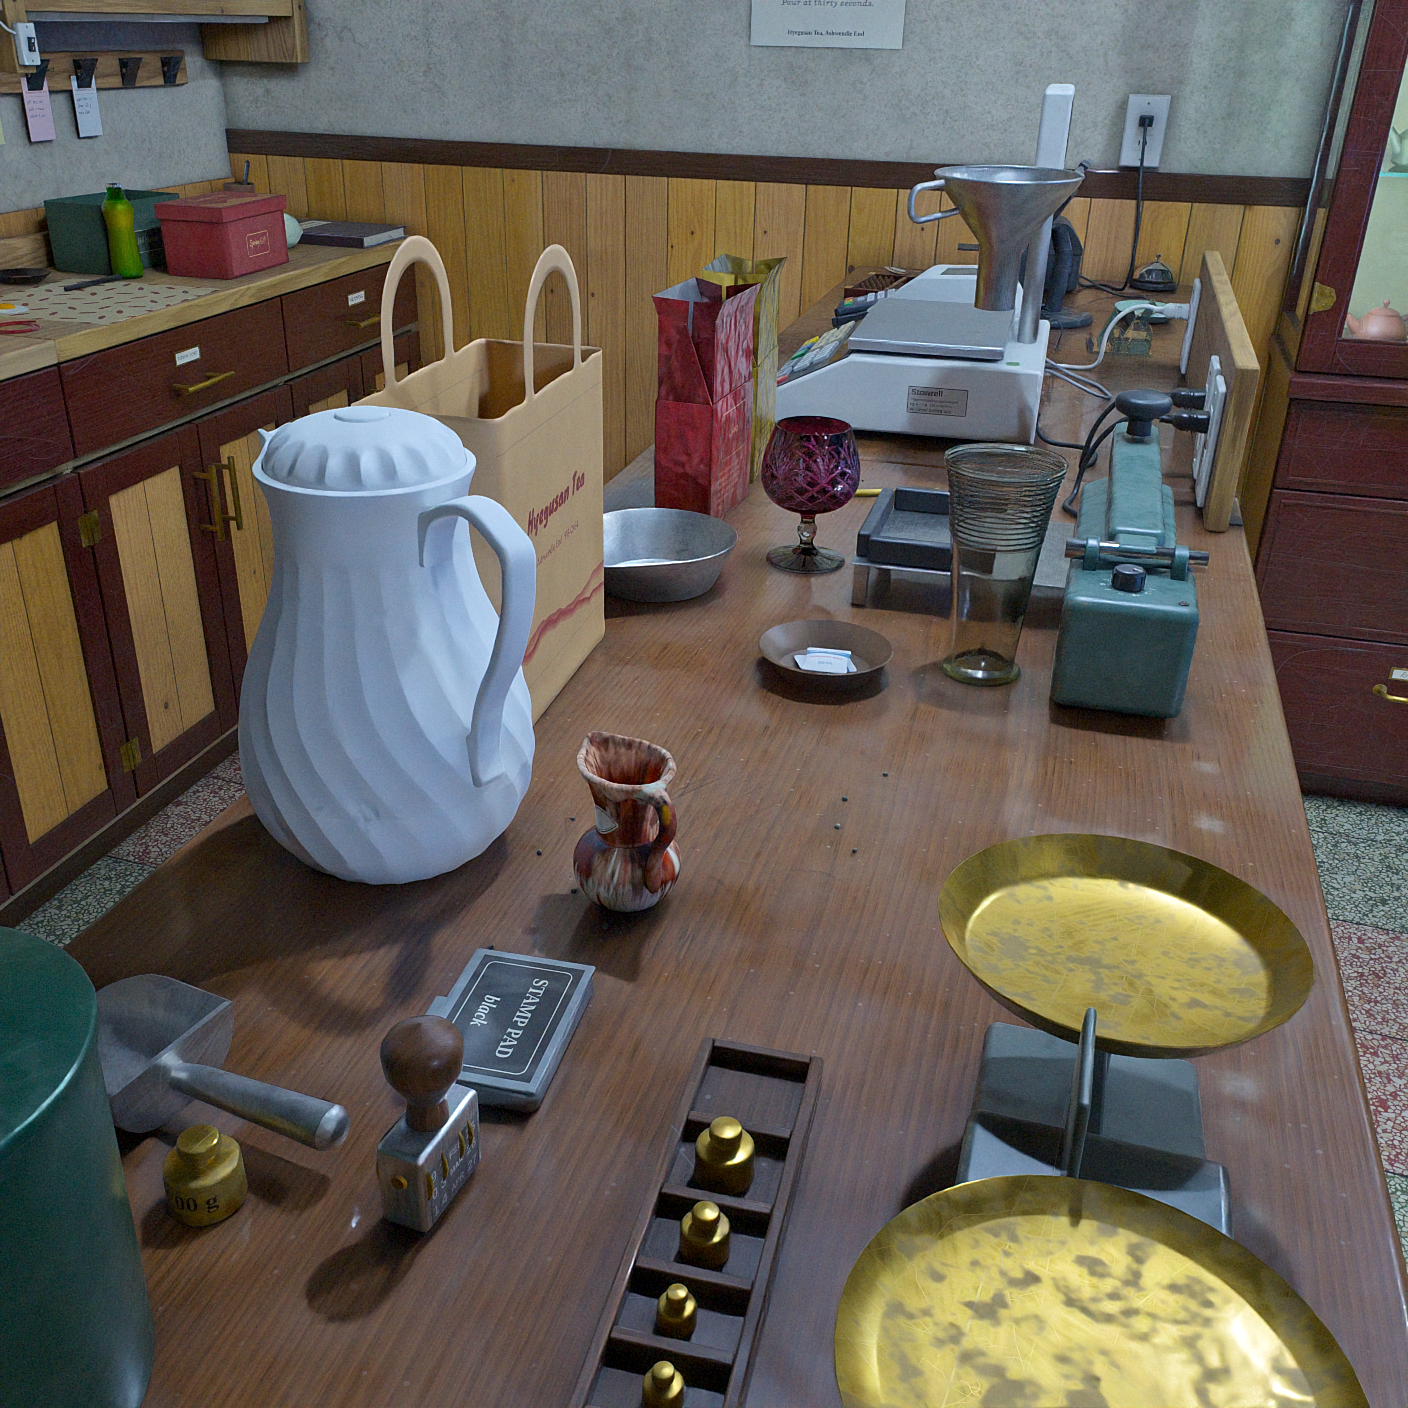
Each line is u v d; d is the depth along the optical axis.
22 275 2.510
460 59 2.935
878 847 0.846
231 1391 0.506
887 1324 0.414
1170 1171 0.510
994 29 2.638
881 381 1.630
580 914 0.776
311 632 0.724
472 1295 0.545
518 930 0.762
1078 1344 0.413
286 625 0.733
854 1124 0.633
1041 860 0.633
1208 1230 0.443
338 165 3.095
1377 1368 0.526
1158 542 1.038
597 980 0.723
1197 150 2.629
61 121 2.652
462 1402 0.504
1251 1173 0.612
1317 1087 0.663
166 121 2.939
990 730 0.989
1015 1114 0.588
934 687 1.052
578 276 3.048
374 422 0.716
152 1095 0.613
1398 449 2.385
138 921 0.763
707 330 1.282
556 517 0.971
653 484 1.495
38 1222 0.425
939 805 0.893
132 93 2.828
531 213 3.019
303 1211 0.581
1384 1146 1.887
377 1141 0.618
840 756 0.950
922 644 1.124
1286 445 2.431
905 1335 0.412
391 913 0.774
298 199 3.155
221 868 0.811
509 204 3.024
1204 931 0.600
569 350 1.033
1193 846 0.855
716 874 0.815
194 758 2.592
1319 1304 0.551
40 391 2.055
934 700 1.031
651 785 0.728
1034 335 1.711
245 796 0.885
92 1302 0.458
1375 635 2.525
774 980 0.726
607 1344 0.507
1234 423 1.339
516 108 2.945
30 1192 0.420
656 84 2.847
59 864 2.271
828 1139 0.624
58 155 2.656
